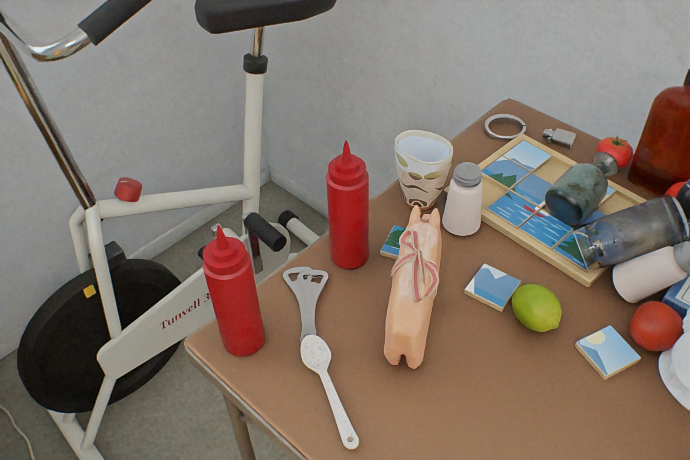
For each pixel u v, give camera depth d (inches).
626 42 42.18
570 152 44.48
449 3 50.59
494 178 41.93
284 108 74.89
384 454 29.81
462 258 38.01
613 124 46.14
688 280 33.97
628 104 44.47
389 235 38.90
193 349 34.04
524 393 31.82
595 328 34.38
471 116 55.36
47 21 54.11
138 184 49.10
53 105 58.26
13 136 56.84
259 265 59.10
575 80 46.41
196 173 75.60
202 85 69.91
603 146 42.27
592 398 31.52
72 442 58.58
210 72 69.84
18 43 31.87
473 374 32.63
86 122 61.64
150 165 69.98
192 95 69.57
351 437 30.14
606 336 33.57
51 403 53.92
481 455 29.66
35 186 60.88
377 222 40.19
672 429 30.26
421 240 31.98
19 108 56.01
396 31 56.16
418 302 30.01
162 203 51.24
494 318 34.99
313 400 31.82
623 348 33.03
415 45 55.49
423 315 30.08
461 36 51.51
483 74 52.02
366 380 32.54
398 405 31.54
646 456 29.38
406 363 33.17
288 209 81.73
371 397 31.87
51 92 57.51
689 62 39.95
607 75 44.42
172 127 69.68
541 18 45.65
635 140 45.57
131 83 63.23
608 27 42.50
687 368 28.34
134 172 68.84
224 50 69.78
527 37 47.30
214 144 75.47
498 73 50.92
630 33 41.66
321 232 78.84
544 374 32.53
